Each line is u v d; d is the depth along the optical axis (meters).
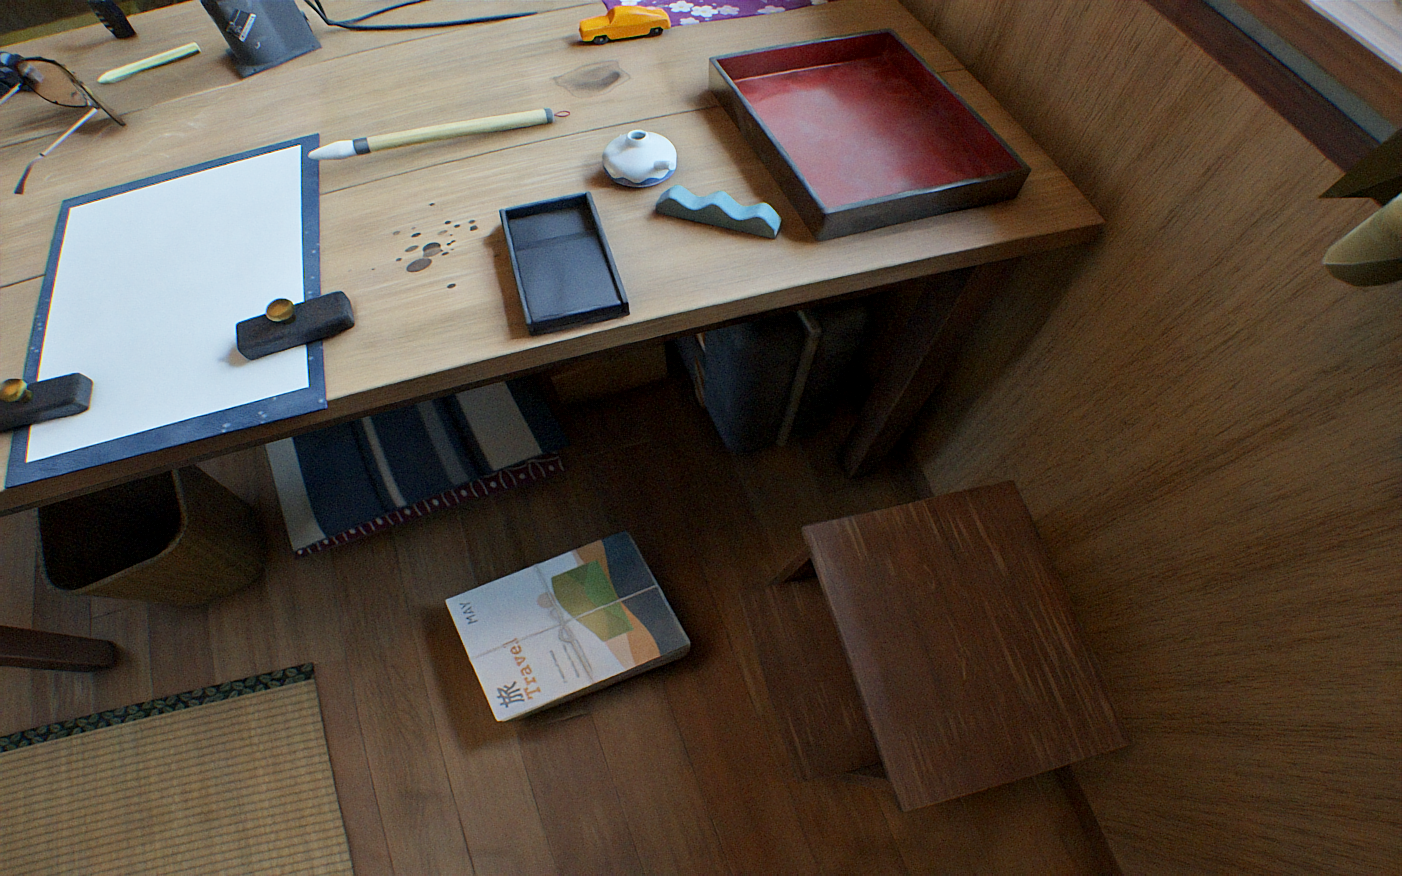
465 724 1.053
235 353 0.513
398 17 0.724
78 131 0.657
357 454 1.129
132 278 0.553
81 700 1.061
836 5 0.714
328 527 1.089
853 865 0.953
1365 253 0.312
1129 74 0.500
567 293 0.514
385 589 1.151
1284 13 0.361
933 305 0.742
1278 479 0.498
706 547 1.178
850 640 0.703
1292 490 0.488
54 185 0.620
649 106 0.634
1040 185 0.584
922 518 0.759
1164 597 0.668
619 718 1.056
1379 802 0.478
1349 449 0.433
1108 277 0.611
